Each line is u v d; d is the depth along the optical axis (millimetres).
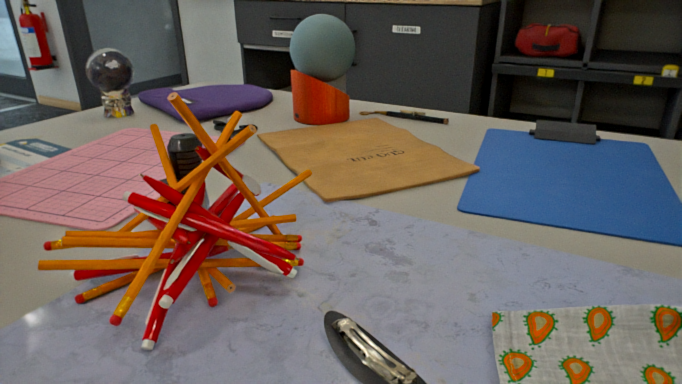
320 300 375
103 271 387
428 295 380
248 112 894
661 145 715
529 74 1712
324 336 338
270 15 2075
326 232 473
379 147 700
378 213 510
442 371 308
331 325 335
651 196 547
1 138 756
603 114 1982
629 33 1841
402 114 851
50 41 3616
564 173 610
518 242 455
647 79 1549
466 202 534
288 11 2026
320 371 308
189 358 320
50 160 659
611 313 321
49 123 830
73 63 3563
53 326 349
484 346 329
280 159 668
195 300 376
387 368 294
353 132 762
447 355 321
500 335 322
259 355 322
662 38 1798
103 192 562
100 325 350
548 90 2049
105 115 865
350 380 302
